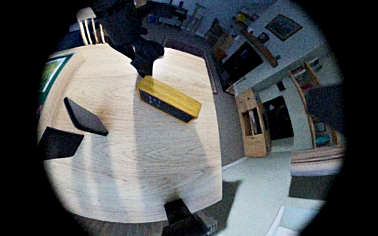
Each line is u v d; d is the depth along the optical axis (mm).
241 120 1537
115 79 172
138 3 649
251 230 108
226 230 151
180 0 943
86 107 115
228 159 1174
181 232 54
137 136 171
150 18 1247
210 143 252
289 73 708
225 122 1352
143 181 144
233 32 1435
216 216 256
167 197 152
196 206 169
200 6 1062
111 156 127
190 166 205
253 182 497
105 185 94
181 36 1701
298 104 713
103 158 115
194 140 232
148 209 118
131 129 168
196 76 311
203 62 368
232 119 1460
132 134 166
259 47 886
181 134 221
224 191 496
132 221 82
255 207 233
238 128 1477
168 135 205
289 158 589
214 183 217
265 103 1177
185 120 216
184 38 1716
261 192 334
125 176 128
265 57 933
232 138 1330
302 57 383
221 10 1238
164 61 266
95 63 138
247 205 274
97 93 138
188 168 201
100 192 79
